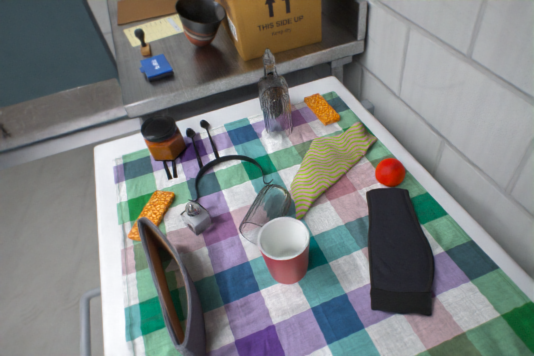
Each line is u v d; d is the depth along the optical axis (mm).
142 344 547
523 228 730
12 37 1915
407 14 840
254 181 757
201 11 1055
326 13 1142
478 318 533
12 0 1813
